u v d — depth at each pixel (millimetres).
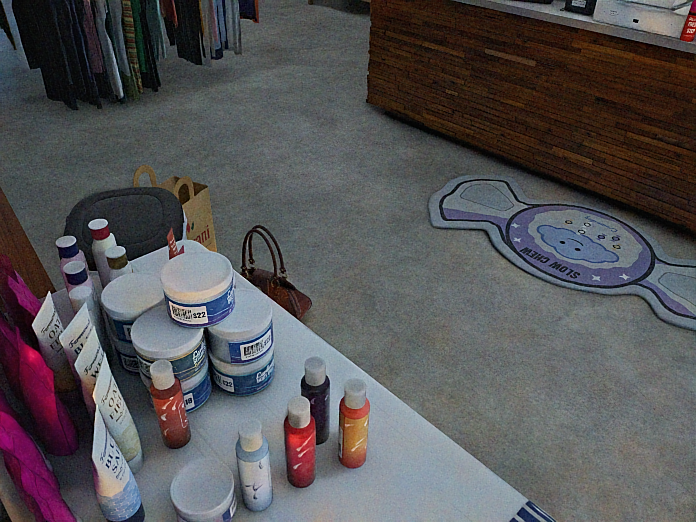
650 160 2810
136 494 826
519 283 2560
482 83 3338
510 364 2158
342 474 934
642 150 2820
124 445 880
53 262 2623
